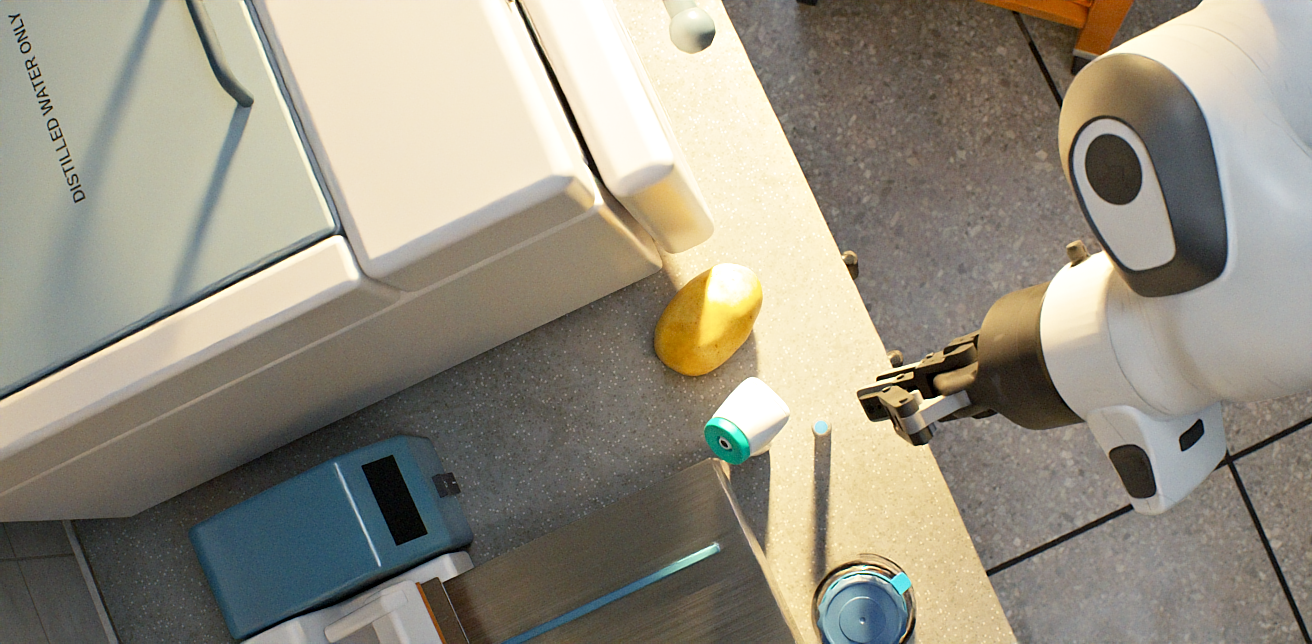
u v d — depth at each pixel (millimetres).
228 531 1135
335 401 1156
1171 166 727
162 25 894
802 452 1213
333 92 876
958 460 2083
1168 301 771
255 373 962
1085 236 2087
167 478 1160
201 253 879
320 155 876
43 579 1202
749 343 1225
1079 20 1904
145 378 876
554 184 859
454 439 1245
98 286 885
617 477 1228
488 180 862
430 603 1164
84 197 890
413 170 867
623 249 1080
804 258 1225
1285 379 745
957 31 2129
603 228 992
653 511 1151
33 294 890
